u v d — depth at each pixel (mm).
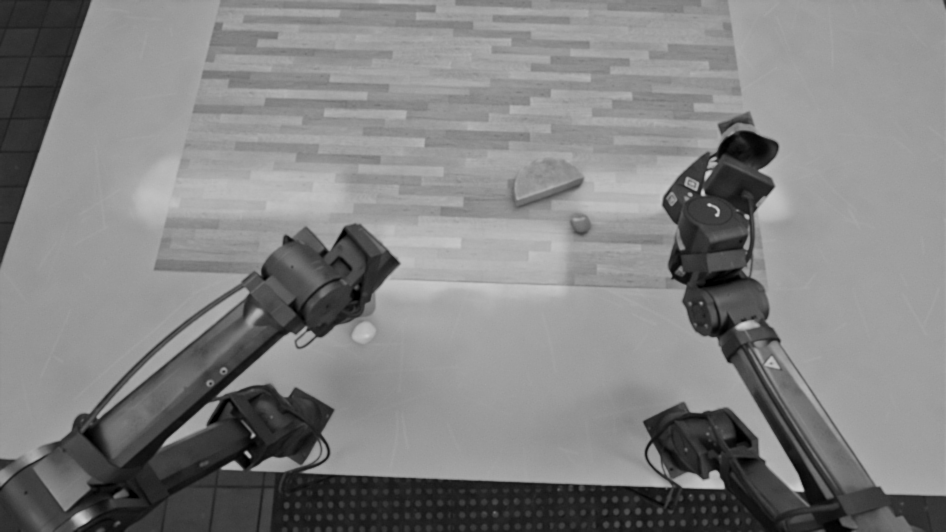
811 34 1040
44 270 882
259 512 1590
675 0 1062
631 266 885
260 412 665
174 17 1049
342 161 945
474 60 1015
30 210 917
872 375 832
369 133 964
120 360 836
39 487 391
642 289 875
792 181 938
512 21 1044
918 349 845
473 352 842
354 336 828
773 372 490
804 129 972
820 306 867
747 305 533
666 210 680
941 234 908
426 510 1588
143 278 878
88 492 392
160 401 420
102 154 951
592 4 1058
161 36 1034
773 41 1034
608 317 860
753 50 1027
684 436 659
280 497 1597
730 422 665
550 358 839
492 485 1610
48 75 2080
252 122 970
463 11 1052
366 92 991
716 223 539
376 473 785
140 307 863
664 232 905
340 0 1060
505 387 825
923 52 1028
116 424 411
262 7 1054
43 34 2143
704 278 571
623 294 872
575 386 826
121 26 1042
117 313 860
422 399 819
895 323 858
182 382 428
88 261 887
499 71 1007
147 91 994
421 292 872
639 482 782
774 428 478
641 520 1580
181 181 932
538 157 949
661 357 840
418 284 877
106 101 987
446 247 895
